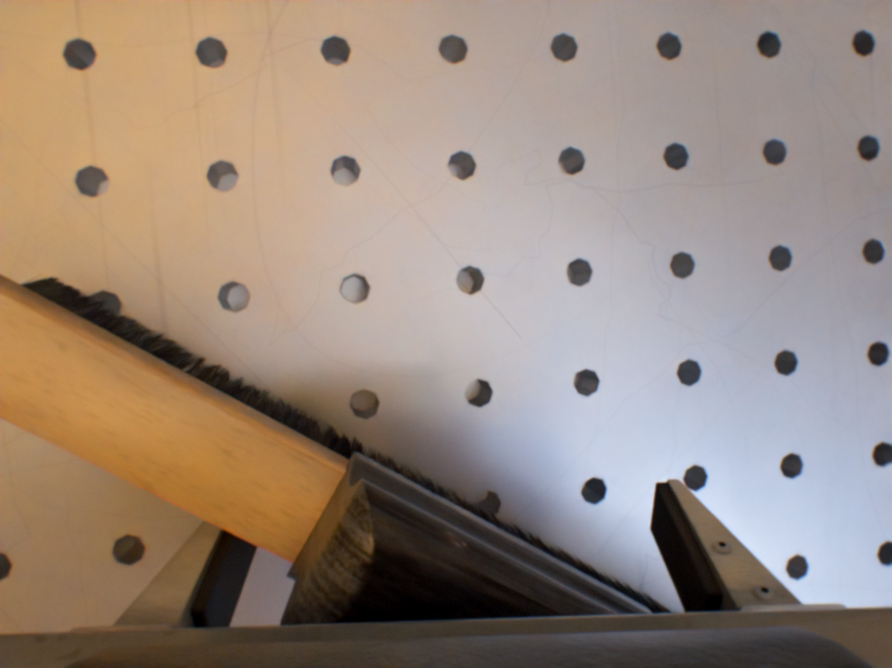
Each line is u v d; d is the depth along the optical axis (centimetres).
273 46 13.4
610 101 14.6
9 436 12.8
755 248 15.2
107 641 5.7
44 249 12.8
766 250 15.3
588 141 14.5
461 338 14.2
